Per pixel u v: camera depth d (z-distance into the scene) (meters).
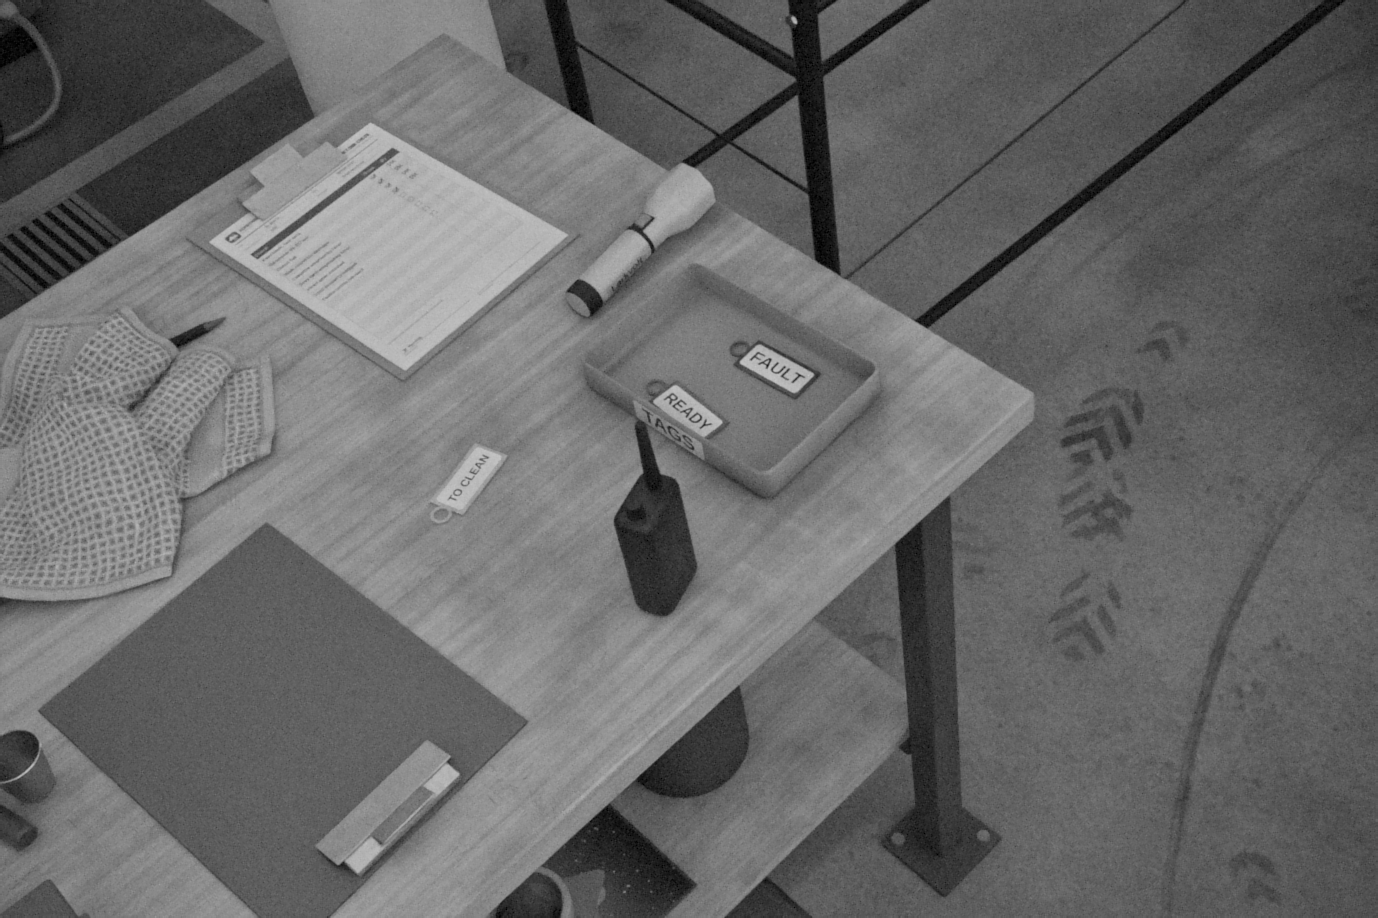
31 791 1.329
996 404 1.463
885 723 1.910
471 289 1.628
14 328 1.680
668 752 1.810
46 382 1.625
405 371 1.575
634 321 1.547
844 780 1.873
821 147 1.950
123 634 1.436
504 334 1.592
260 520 1.493
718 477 1.455
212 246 1.713
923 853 2.084
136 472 1.489
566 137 1.751
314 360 1.603
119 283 1.701
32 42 3.325
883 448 1.450
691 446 1.460
